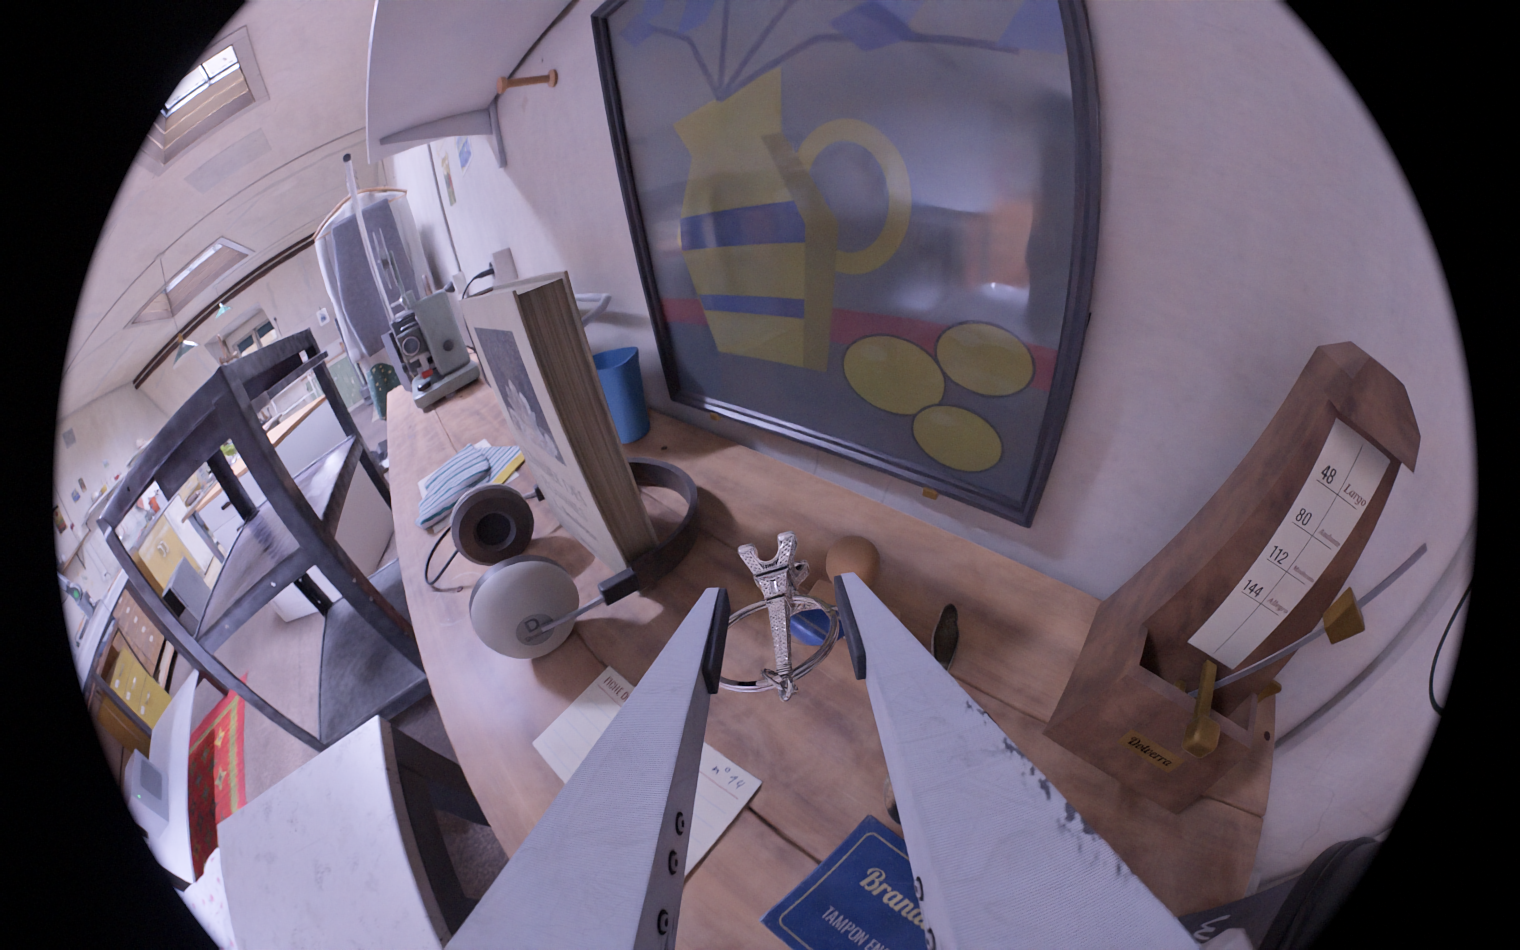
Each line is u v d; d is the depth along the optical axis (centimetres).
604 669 24.6
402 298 60.9
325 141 100.6
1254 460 9.2
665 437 46.7
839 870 13.0
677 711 6.1
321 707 64.1
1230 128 5.2
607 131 30.9
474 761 18.9
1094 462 20.9
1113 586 23.3
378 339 105.4
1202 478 15.6
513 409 25.9
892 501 35.3
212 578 140.3
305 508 47.1
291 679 86.6
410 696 73.5
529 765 19.1
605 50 22.8
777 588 9.8
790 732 20.5
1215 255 9.9
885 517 32.8
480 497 29.0
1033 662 21.1
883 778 17.7
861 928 10.7
